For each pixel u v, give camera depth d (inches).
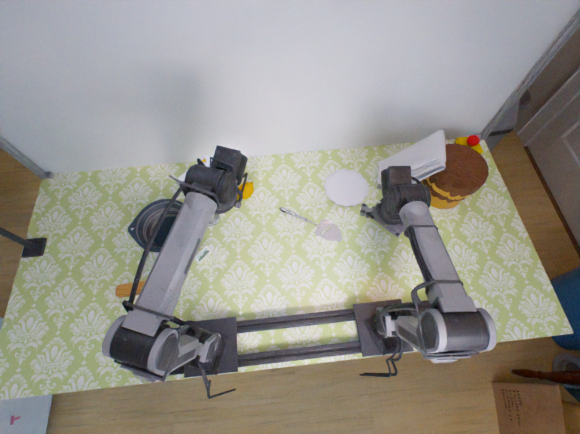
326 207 41.95
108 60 30.07
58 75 30.92
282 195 42.75
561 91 71.49
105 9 26.04
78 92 32.89
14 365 33.89
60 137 38.30
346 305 36.48
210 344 26.89
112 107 35.08
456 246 39.53
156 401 58.81
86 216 41.49
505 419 55.70
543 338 63.28
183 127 38.95
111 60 30.10
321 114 39.44
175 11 26.75
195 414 57.90
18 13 25.63
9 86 31.43
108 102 34.42
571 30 31.52
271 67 32.63
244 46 30.24
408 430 56.73
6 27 26.48
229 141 42.14
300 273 38.11
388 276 37.92
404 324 25.30
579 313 56.17
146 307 18.12
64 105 34.17
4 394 32.72
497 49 33.56
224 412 58.02
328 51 31.66
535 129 79.39
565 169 72.96
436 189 38.83
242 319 35.85
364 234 40.27
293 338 34.96
